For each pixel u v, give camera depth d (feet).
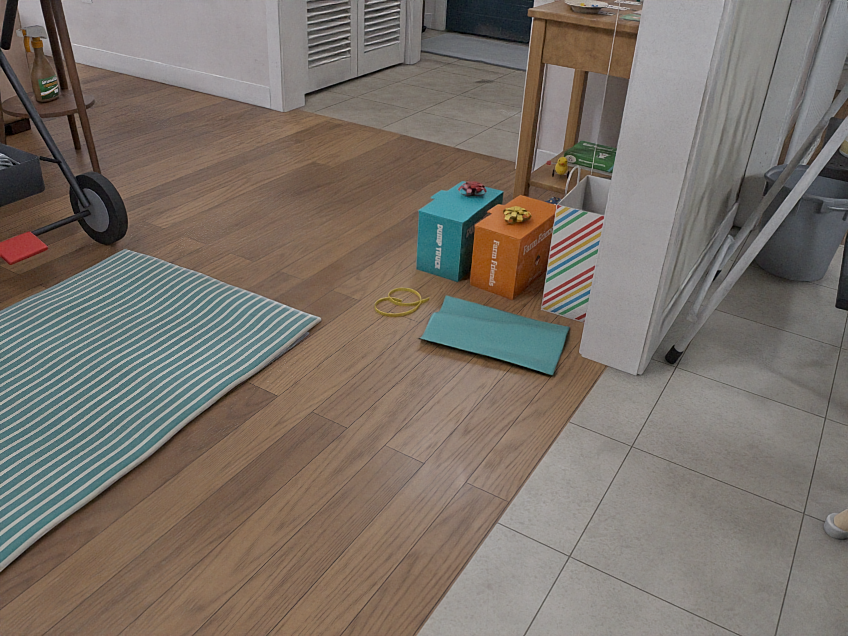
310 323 5.420
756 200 7.179
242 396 4.736
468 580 3.610
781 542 3.897
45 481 3.965
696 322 5.039
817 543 3.900
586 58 6.075
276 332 5.288
